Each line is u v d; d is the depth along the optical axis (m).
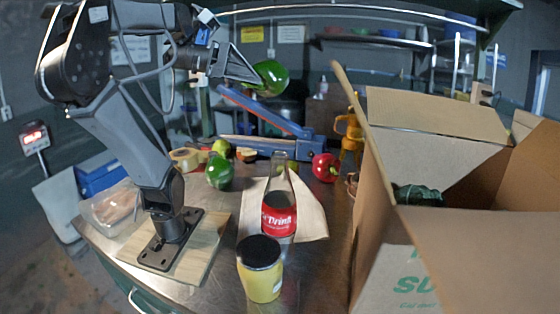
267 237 0.281
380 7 0.526
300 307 0.275
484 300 0.053
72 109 0.177
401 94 0.468
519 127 0.389
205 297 0.282
